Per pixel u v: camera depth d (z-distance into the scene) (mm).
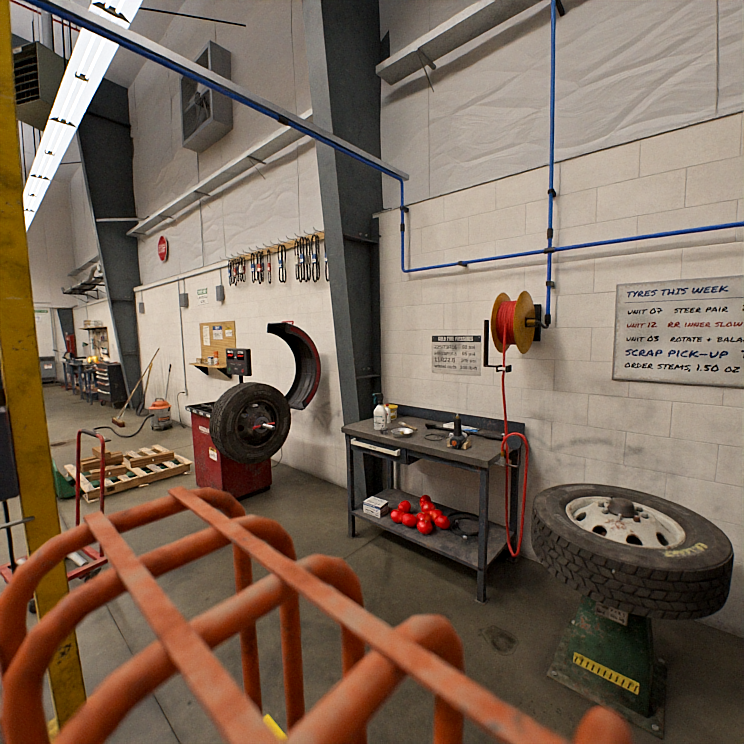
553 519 1553
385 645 506
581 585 1376
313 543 2752
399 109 3030
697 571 1206
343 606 581
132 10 3044
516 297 2410
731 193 1681
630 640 1471
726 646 1744
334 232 2815
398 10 2952
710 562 1235
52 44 4738
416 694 1572
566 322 2222
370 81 3038
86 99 4221
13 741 567
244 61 4475
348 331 2923
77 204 11249
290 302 4053
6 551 2645
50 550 795
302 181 3969
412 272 2940
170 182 6311
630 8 1949
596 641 1551
